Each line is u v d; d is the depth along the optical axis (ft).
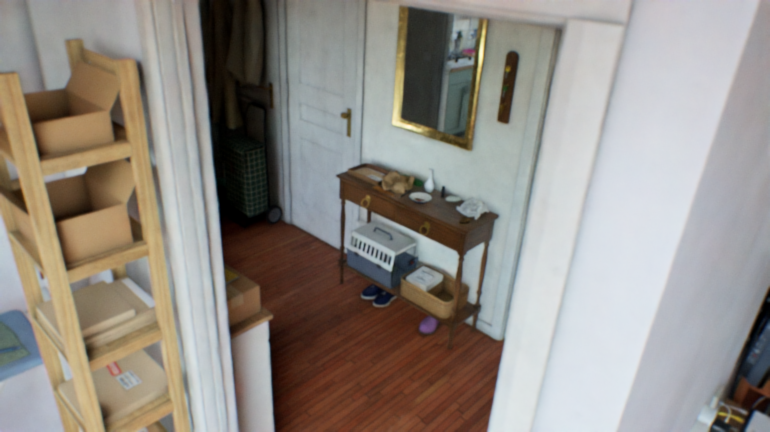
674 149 1.888
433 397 9.623
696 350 3.554
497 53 9.225
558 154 2.130
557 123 2.104
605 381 2.352
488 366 10.386
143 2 4.019
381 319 11.495
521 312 2.492
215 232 5.090
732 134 2.005
